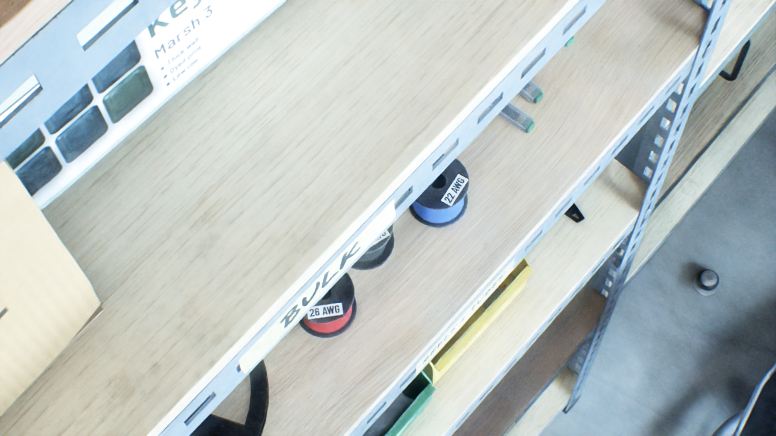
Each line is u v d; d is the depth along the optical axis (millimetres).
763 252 2258
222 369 631
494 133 1036
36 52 343
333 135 669
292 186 658
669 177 1818
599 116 1040
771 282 2234
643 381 2169
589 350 1836
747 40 1564
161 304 633
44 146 617
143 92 654
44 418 611
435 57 686
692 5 1081
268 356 965
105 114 640
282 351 967
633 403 2154
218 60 689
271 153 666
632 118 1039
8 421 611
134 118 664
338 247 653
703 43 1064
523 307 1344
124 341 626
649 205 1407
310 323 960
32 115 360
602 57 1062
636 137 1455
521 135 1035
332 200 654
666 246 2268
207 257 643
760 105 2232
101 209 655
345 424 942
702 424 2135
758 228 2277
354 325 973
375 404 955
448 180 981
